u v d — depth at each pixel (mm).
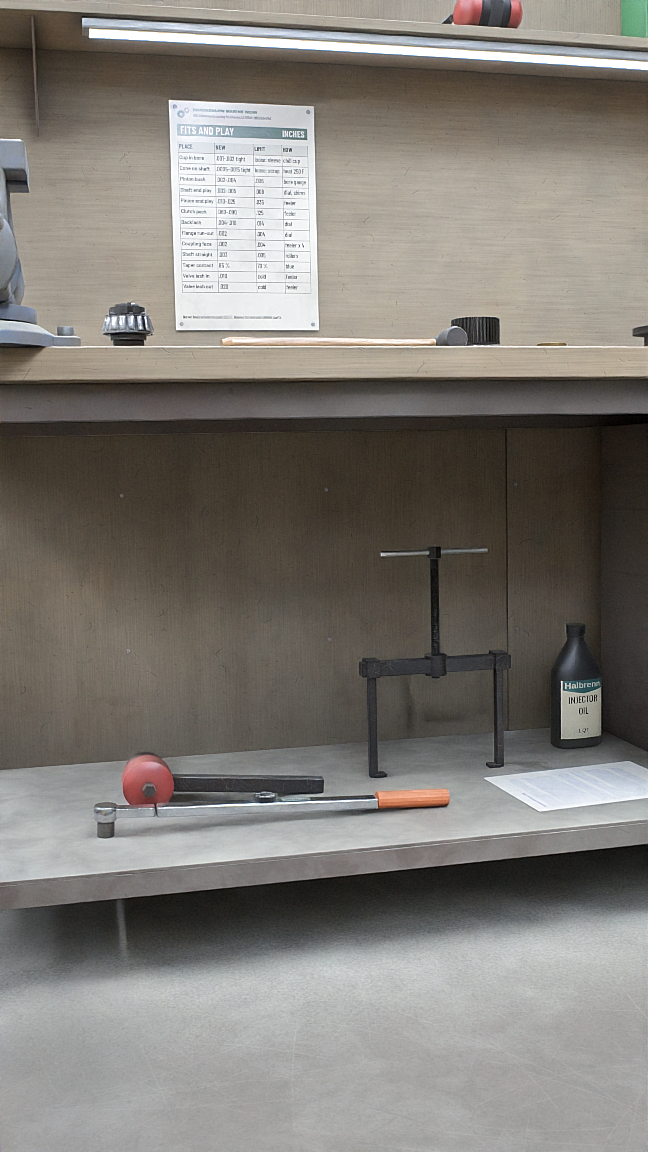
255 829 1743
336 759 2148
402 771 2053
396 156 2221
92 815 1832
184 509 2213
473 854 1687
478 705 2381
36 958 1711
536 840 1707
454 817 1779
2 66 2050
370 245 2225
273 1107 1296
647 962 1648
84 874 1564
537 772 2021
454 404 1601
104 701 2211
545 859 2088
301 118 2171
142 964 1683
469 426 2257
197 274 2154
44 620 2173
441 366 1550
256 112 2152
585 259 2324
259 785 1900
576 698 2171
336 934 1777
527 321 2308
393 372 1536
